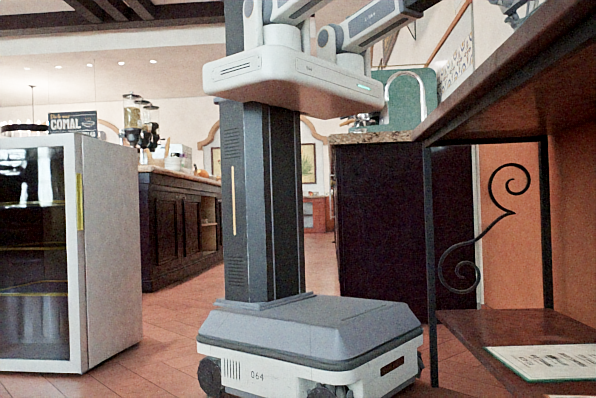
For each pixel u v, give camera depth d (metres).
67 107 12.844
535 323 1.292
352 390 1.221
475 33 2.258
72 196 1.711
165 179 3.863
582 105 1.050
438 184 2.319
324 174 12.314
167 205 3.962
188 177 4.339
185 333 2.290
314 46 9.019
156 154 6.004
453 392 1.461
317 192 12.054
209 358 1.476
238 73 1.274
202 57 9.445
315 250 6.759
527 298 1.749
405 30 4.235
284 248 1.567
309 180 12.421
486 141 1.495
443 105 1.107
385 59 5.509
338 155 2.359
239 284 1.518
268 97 1.425
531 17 0.619
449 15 2.719
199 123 12.567
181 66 9.976
